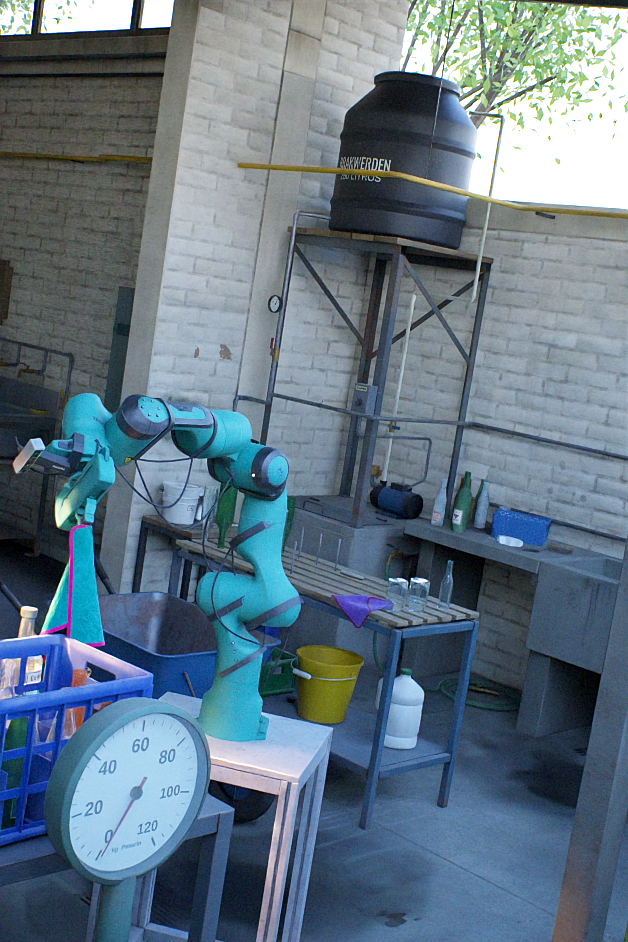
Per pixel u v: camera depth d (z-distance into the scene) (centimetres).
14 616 674.5
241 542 311.3
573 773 564.9
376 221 656.4
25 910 374.9
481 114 668.2
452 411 713.0
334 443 764.9
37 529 812.3
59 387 813.4
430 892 427.0
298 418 738.6
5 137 857.4
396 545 679.9
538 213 657.5
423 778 530.8
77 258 801.9
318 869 431.3
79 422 271.5
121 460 278.3
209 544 543.9
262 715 332.6
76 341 802.3
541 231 673.0
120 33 781.5
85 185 797.0
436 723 605.0
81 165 799.3
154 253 653.9
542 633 599.8
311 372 738.5
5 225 856.4
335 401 758.4
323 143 709.3
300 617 679.9
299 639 680.3
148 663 450.9
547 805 521.9
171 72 645.9
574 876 275.0
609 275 645.7
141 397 273.4
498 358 691.6
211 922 258.4
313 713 510.5
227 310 685.3
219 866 256.7
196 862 422.6
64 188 811.3
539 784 544.7
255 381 709.0
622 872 467.1
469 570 687.5
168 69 647.5
